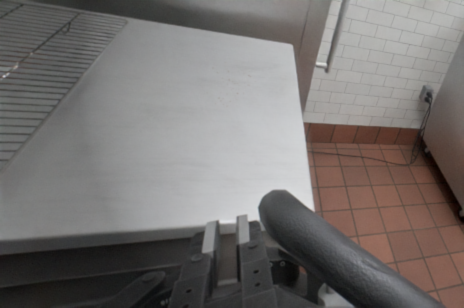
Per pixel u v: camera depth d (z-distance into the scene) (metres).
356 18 1.693
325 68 1.016
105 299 0.398
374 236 1.573
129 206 0.348
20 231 0.296
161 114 0.473
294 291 0.171
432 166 2.199
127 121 0.442
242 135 0.492
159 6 0.739
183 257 0.410
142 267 0.386
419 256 1.563
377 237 1.574
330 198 1.678
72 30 0.568
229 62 0.650
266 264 0.154
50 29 0.524
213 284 0.172
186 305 0.130
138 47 0.591
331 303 0.147
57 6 0.614
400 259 1.514
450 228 1.781
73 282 0.420
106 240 0.323
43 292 0.402
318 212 1.581
